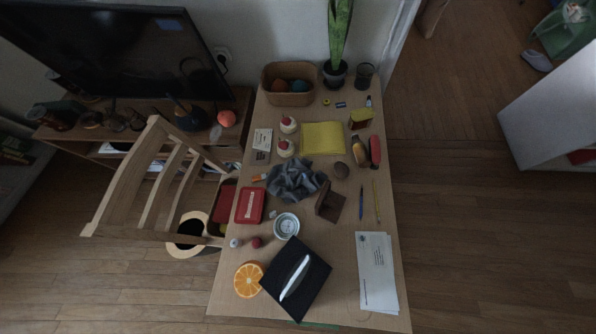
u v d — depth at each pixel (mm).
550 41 2016
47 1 735
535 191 1514
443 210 1482
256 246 727
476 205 1488
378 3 805
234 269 723
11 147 1701
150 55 867
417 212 1484
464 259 1352
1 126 1659
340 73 976
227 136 1057
